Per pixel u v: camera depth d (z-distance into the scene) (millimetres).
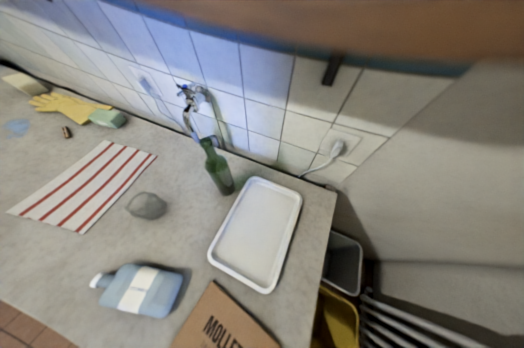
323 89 356
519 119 295
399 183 494
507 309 600
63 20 548
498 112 295
